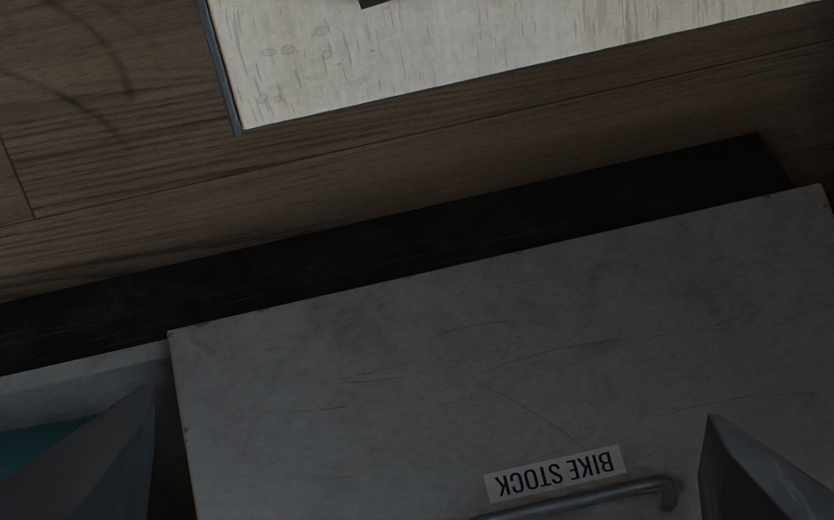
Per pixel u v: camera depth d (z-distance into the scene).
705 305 1.512
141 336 1.608
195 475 1.481
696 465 1.445
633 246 1.545
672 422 1.464
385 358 1.516
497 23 0.490
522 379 1.495
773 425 1.455
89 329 1.616
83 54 1.438
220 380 1.520
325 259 1.628
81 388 1.568
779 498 0.254
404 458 1.471
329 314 1.541
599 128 1.610
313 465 1.475
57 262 1.612
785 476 0.262
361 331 1.530
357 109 1.538
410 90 0.502
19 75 1.442
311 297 1.611
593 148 1.628
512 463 1.460
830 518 0.248
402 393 1.499
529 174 1.638
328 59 0.488
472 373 1.502
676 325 1.505
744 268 1.525
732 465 0.267
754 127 1.646
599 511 1.434
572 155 1.630
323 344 1.527
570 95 1.572
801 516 0.248
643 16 0.497
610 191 1.634
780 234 1.537
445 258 1.617
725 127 1.639
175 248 1.626
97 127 1.499
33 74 1.444
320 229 1.642
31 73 1.443
